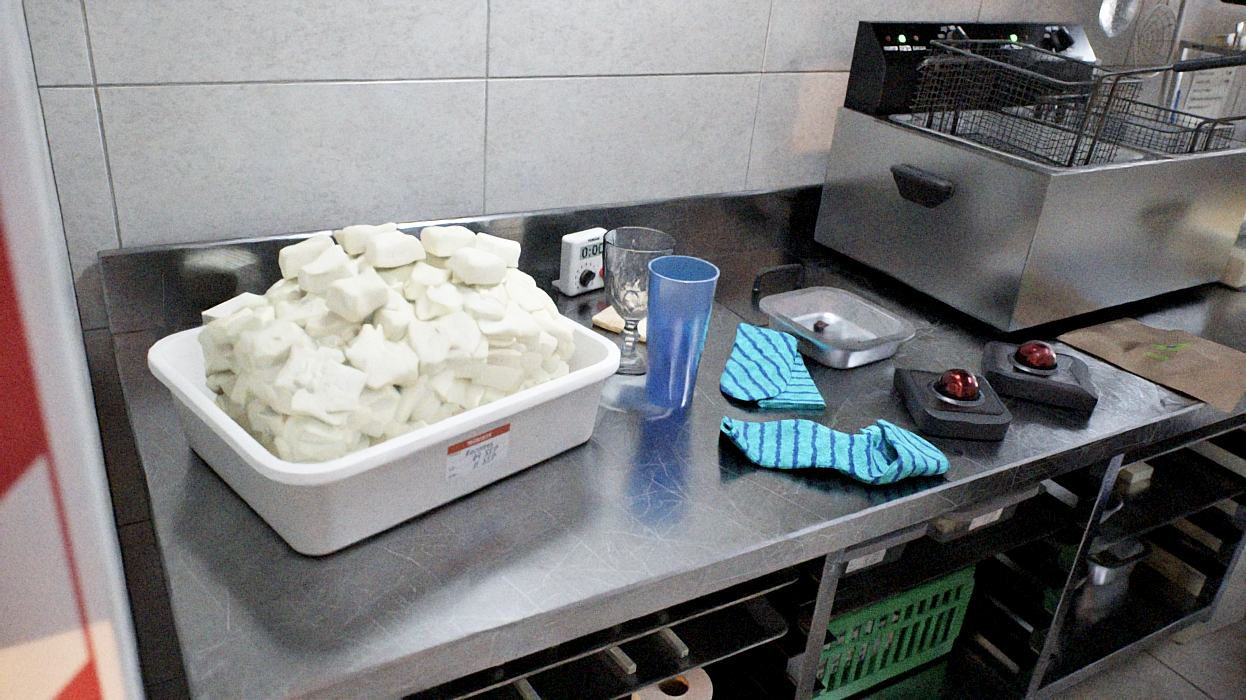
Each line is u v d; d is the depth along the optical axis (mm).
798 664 1256
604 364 935
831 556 1173
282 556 792
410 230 1256
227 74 1087
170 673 1383
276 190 1169
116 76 1033
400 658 703
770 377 1129
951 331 1336
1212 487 1854
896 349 1266
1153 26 1886
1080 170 1235
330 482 753
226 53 1077
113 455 1206
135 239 1111
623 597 796
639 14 1314
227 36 1070
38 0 970
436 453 828
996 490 1028
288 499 761
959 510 1414
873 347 1174
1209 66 1146
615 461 965
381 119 1196
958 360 1251
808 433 1000
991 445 1057
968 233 1323
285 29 1097
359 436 806
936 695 1640
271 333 801
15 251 305
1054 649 1768
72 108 1025
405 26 1163
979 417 1058
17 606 355
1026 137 1481
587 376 913
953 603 1653
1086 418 1134
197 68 1069
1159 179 1340
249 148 1132
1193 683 1961
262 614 730
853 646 1546
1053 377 1158
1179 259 1469
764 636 1251
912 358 1245
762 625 1269
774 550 873
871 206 1465
